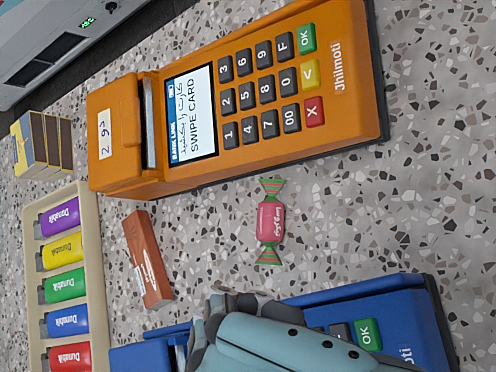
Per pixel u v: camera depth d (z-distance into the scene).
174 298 0.479
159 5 1.931
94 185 0.464
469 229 0.314
